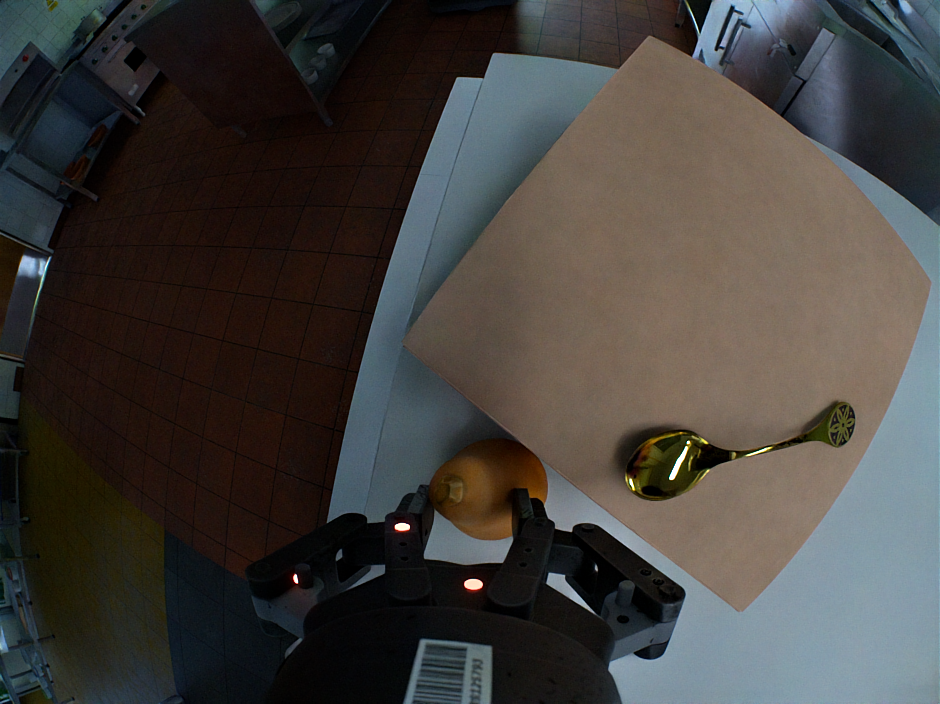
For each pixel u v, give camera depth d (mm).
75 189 1530
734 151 139
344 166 1378
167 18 657
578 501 254
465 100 332
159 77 2021
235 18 746
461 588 99
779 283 135
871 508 202
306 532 1147
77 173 1525
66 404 1478
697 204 146
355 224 1315
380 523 147
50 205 1663
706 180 144
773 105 588
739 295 142
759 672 194
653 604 85
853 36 265
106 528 1287
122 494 1296
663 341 152
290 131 1479
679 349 150
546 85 320
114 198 1714
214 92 1121
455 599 93
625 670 221
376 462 279
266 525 1170
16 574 1091
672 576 232
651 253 153
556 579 246
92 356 1479
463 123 326
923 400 202
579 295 162
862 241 117
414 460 275
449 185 311
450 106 333
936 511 171
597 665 51
